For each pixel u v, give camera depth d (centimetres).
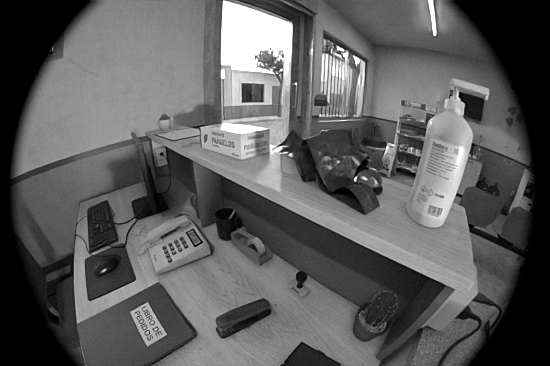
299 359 33.8
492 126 211.1
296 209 34.3
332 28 211.9
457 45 180.5
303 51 191.2
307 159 40.3
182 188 110.2
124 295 44.1
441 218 24.2
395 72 320.8
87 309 35.7
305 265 57.2
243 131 52.9
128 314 37.4
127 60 86.8
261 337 39.4
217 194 77.8
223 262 61.8
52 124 65.8
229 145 54.7
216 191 77.0
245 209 71.2
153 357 29.2
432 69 263.4
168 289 49.5
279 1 142.6
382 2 150.7
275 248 65.5
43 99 56.1
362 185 33.2
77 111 75.8
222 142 56.5
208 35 111.1
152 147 114.5
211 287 52.3
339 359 33.3
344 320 42.9
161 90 111.9
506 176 209.7
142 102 105.6
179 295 48.2
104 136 94.5
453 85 18.6
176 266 56.5
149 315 38.9
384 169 347.8
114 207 87.1
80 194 91.4
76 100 72.9
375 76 355.0
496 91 182.5
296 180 41.4
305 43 185.3
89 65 70.5
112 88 87.5
